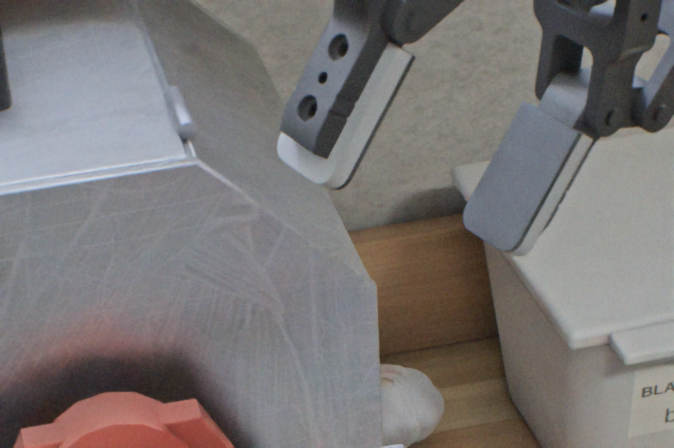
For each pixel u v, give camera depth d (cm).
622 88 50.8
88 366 66.4
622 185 103.6
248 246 65.1
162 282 65.2
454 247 113.0
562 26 50.7
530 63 109.7
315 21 105.4
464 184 105.0
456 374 114.3
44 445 64.4
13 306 64.4
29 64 69.9
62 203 62.7
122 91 67.6
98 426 64.1
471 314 116.0
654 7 49.1
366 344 68.4
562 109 51.5
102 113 66.3
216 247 64.8
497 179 52.4
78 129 65.4
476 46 108.4
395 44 45.7
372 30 45.0
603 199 102.5
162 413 65.4
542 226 52.0
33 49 70.9
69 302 64.8
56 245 63.5
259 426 69.4
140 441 64.6
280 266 65.8
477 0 106.8
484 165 106.4
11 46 71.3
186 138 64.5
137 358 66.7
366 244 111.7
